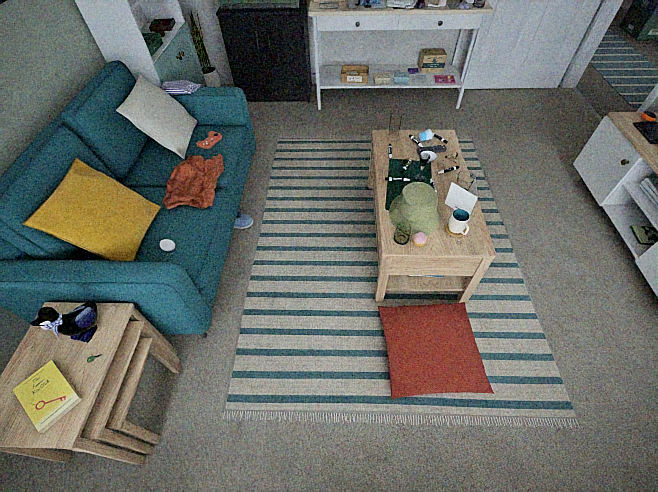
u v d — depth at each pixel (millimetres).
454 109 3079
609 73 3417
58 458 1407
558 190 2418
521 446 1467
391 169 1902
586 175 2297
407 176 1864
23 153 1423
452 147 2016
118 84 1866
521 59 3059
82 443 1106
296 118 3041
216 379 1665
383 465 1435
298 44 2788
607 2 2730
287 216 2313
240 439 1505
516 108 3069
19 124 1603
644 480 1386
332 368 1684
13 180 1331
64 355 1238
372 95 3255
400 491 1380
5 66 1534
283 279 2006
